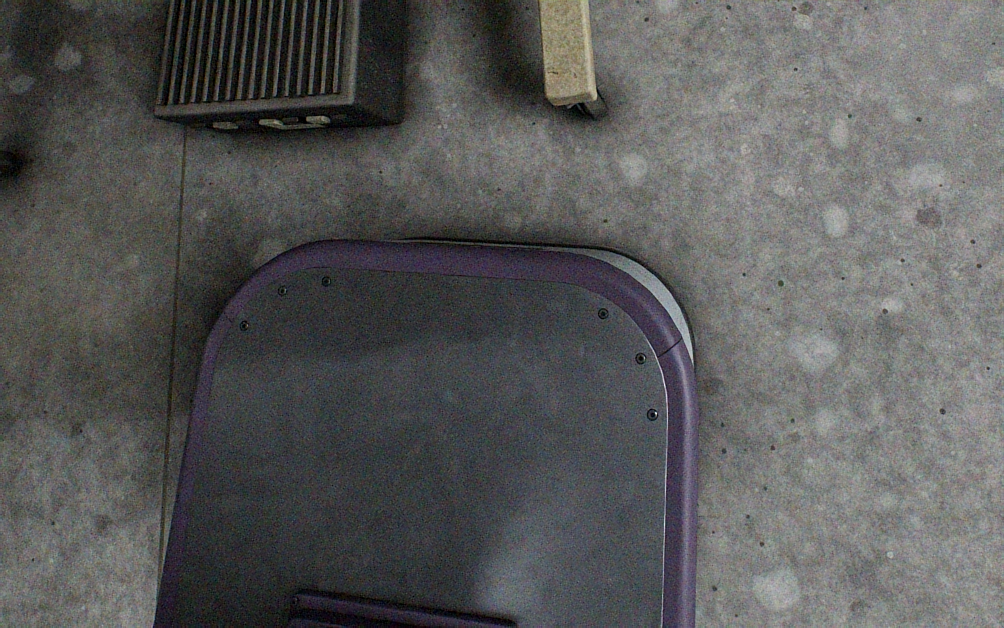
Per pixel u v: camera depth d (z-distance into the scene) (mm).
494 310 437
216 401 452
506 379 425
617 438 407
